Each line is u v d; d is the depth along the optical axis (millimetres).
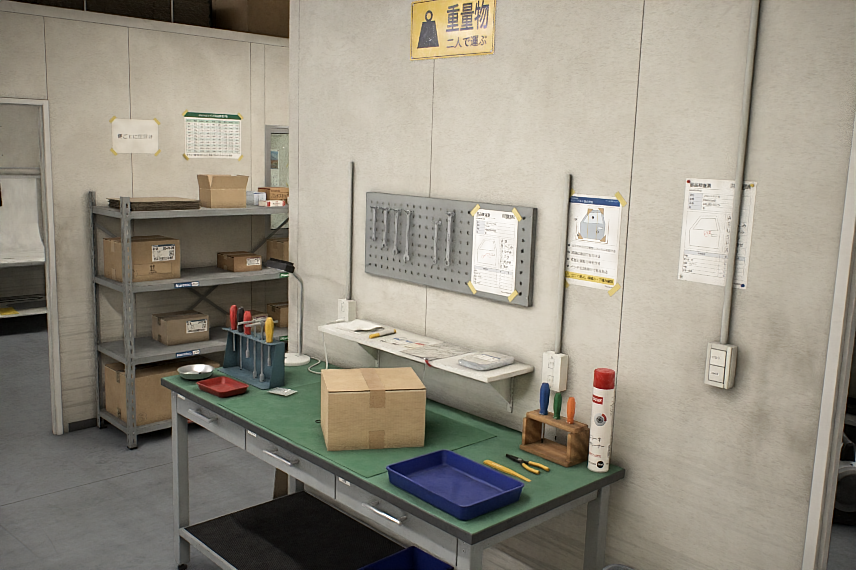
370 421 2647
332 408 2612
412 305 3278
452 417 3007
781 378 2203
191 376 3320
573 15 2587
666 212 2410
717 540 2386
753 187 2211
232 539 3372
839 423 2112
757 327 2239
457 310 3092
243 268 5384
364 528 3508
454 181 3042
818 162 2082
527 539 2936
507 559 3018
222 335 5426
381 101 3304
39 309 7697
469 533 2109
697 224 2341
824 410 2113
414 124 3173
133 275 4850
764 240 2203
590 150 2587
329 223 3638
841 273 2052
